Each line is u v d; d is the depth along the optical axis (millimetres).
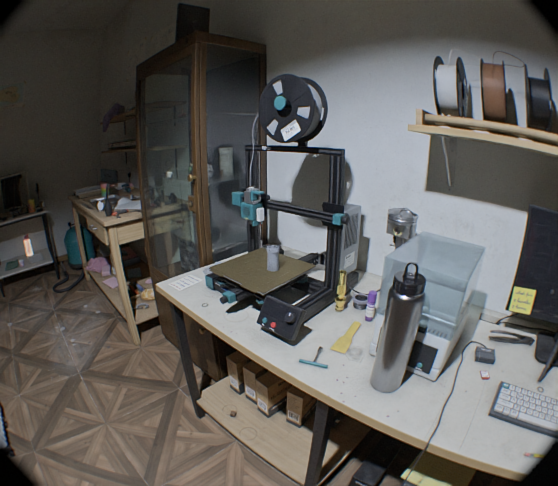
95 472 868
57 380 1371
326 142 1165
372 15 867
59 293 2374
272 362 698
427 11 728
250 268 948
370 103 993
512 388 479
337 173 834
